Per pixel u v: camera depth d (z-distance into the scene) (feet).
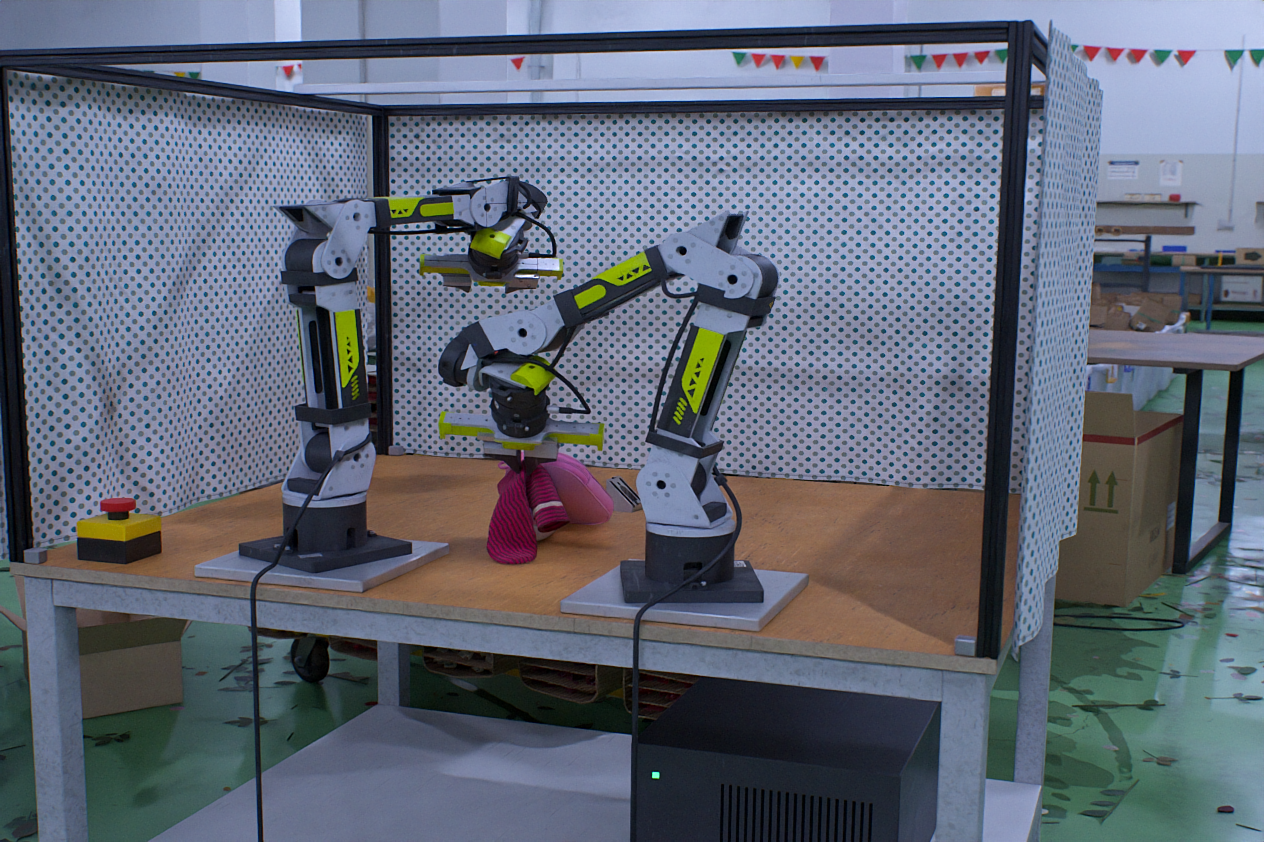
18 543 5.871
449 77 16.633
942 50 55.479
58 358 6.156
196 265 6.995
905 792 6.053
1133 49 53.056
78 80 6.125
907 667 4.857
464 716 8.501
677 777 6.214
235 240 7.234
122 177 6.453
